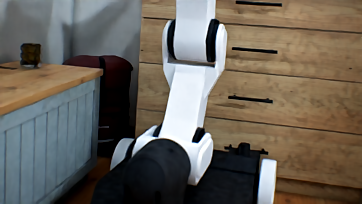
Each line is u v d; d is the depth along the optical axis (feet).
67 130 4.837
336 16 5.240
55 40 7.018
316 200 5.523
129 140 5.382
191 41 4.421
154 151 3.548
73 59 6.371
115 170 4.669
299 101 5.442
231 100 5.622
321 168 5.475
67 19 7.365
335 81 5.325
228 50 5.559
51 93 4.305
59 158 4.692
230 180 4.594
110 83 6.439
